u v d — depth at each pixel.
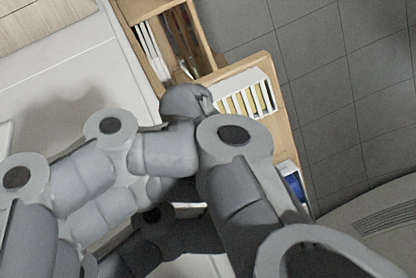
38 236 0.075
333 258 0.055
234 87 0.297
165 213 0.111
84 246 0.101
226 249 0.071
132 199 0.104
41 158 0.091
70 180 0.087
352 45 1.624
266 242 0.060
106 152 0.091
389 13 1.575
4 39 0.500
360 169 1.951
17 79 0.428
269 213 0.066
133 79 0.315
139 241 0.107
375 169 1.960
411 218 1.847
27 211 0.078
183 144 0.089
